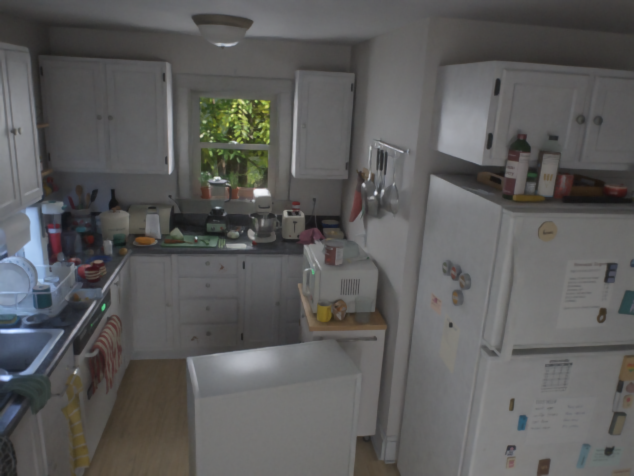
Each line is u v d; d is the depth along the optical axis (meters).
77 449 2.191
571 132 1.843
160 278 3.509
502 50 2.302
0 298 2.380
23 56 2.386
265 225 3.630
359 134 3.544
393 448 2.818
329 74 3.590
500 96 1.769
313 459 2.388
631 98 1.847
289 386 2.204
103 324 2.747
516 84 1.765
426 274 2.365
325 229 4.017
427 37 2.239
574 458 1.978
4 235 2.275
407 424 2.607
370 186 2.968
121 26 3.304
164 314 3.587
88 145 3.467
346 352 2.764
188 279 3.536
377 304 3.025
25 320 2.263
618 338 1.846
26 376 1.860
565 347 1.869
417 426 2.464
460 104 2.032
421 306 2.426
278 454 2.308
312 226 4.179
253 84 3.798
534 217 1.649
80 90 3.362
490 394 1.820
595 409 1.924
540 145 1.845
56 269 2.603
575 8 1.829
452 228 2.084
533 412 1.876
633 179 2.570
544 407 1.878
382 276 2.924
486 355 1.791
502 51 2.303
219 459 2.203
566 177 1.824
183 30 3.364
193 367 2.291
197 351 3.817
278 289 3.658
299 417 2.291
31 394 1.762
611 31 2.318
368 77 3.302
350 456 2.441
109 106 3.412
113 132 3.463
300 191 4.103
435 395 2.246
